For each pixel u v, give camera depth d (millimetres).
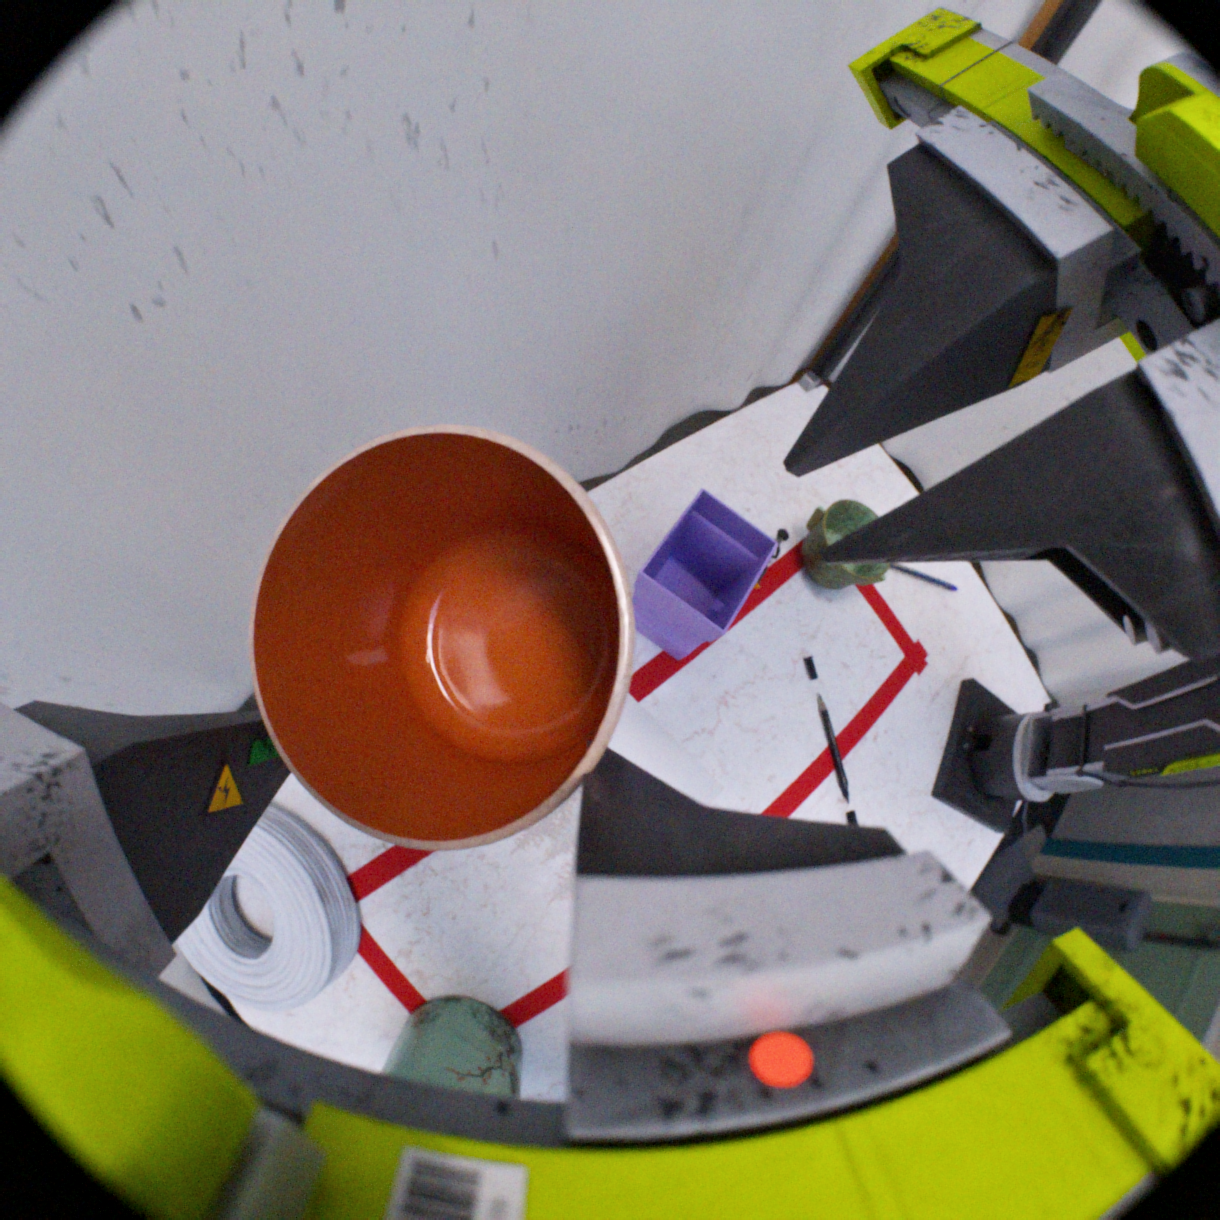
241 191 65
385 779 89
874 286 362
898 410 69
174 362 90
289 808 283
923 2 77
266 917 248
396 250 123
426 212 114
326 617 98
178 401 104
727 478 441
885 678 407
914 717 400
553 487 85
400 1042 197
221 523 162
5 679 88
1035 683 448
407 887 284
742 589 304
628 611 72
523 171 124
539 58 82
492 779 113
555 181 140
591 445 362
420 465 90
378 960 259
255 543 192
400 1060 174
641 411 348
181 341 86
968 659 434
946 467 453
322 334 130
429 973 264
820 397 509
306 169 76
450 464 92
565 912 300
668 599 281
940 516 59
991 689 430
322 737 83
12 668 91
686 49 94
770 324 351
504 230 141
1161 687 174
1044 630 426
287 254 94
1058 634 409
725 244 218
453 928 281
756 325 350
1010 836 402
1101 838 1108
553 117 110
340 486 81
